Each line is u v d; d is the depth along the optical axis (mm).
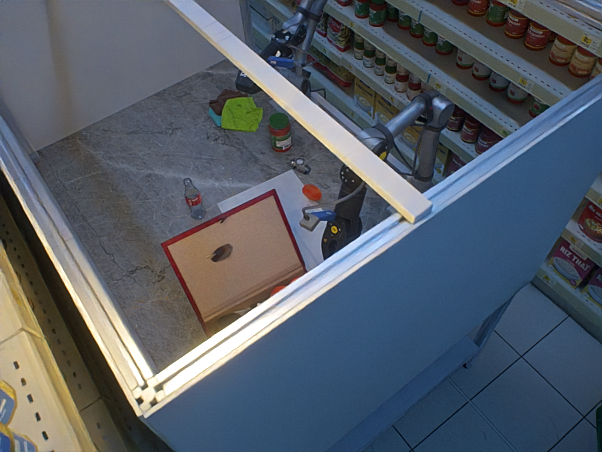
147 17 1888
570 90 1721
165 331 1506
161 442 1341
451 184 726
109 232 1723
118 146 1955
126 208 1779
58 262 679
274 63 1674
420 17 2037
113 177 1865
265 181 1817
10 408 583
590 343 2143
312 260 1619
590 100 803
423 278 850
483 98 2068
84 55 1836
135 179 1854
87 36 1798
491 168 733
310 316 656
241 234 1405
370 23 2376
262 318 624
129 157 1919
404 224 685
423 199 687
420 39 2310
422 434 1971
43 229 711
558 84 1741
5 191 1190
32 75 1769
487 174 727
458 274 971
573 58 1731
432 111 1279
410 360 1213
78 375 893
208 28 937
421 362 1312
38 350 649
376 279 716
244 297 1452
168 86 2140
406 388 1847
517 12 1812
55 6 1671
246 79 1646
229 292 1429
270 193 1413
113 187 1837
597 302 2086
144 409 562
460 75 2156
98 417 850
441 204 702
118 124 2025
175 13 1946
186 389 573
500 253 1068
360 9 2381
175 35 2006
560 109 800
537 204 993
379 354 997
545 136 764
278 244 1454
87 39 1805
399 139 2668
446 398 2044
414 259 760
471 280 1066
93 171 1887
